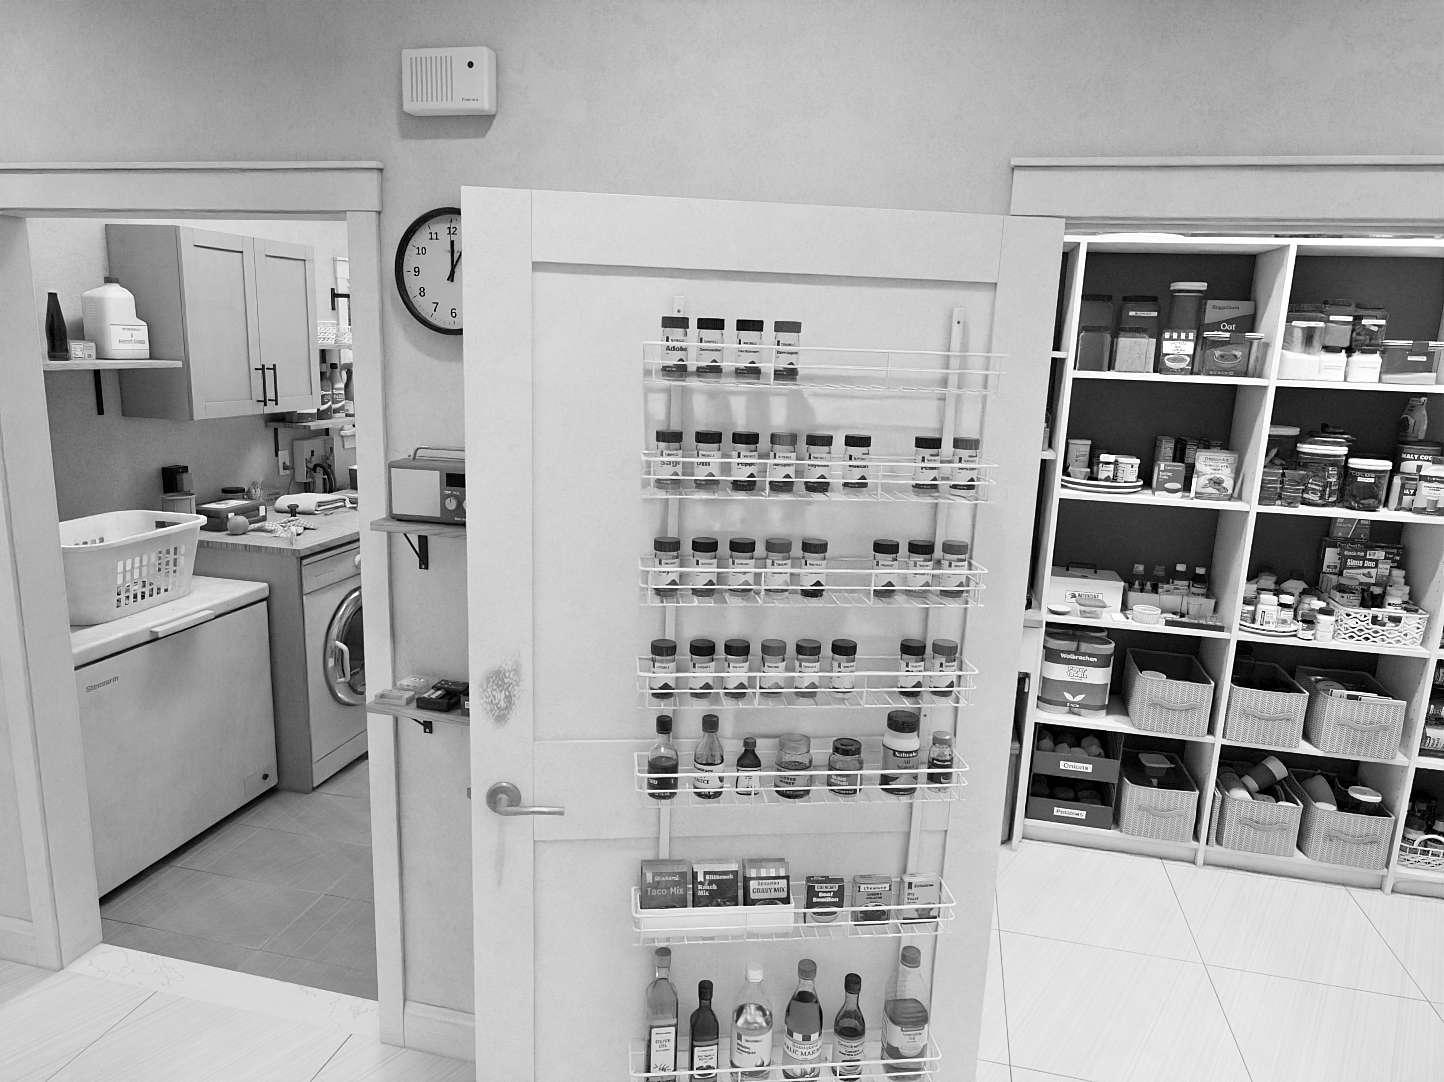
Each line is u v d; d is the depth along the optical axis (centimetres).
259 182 208.8
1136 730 343.3
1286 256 306.0
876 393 173.7
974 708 188.0
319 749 379.8
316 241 465.8
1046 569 339.6
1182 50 165.5
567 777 181.2
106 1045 243.1
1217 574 351.4
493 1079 192.7
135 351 344.3
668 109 187.5
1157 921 313.1
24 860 266.4
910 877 187.2
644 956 191.9
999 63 172.5
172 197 214.4
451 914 236.1
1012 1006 270.0
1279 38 161.9
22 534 247.5
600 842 185.7
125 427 366.1
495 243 160.2
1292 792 357.1
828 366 169.4
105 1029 248.6
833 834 191.1
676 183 189.8
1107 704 353.6
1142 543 364.2
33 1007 255.5
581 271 163.5
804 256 166.4
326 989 266.6
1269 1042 259.6
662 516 173.9
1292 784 357.9
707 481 164.3
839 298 169.5
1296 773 365.3
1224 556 344.8
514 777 180.0
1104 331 353.3
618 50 187.6
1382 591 331.2
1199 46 164.8
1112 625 338.4
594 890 187.6
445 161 200.0
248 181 209.4
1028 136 173.6
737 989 195.9
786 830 188.8
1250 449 325.7
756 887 185.0
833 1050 193.1
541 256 161.4
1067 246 333.2
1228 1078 246.1
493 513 169.4
